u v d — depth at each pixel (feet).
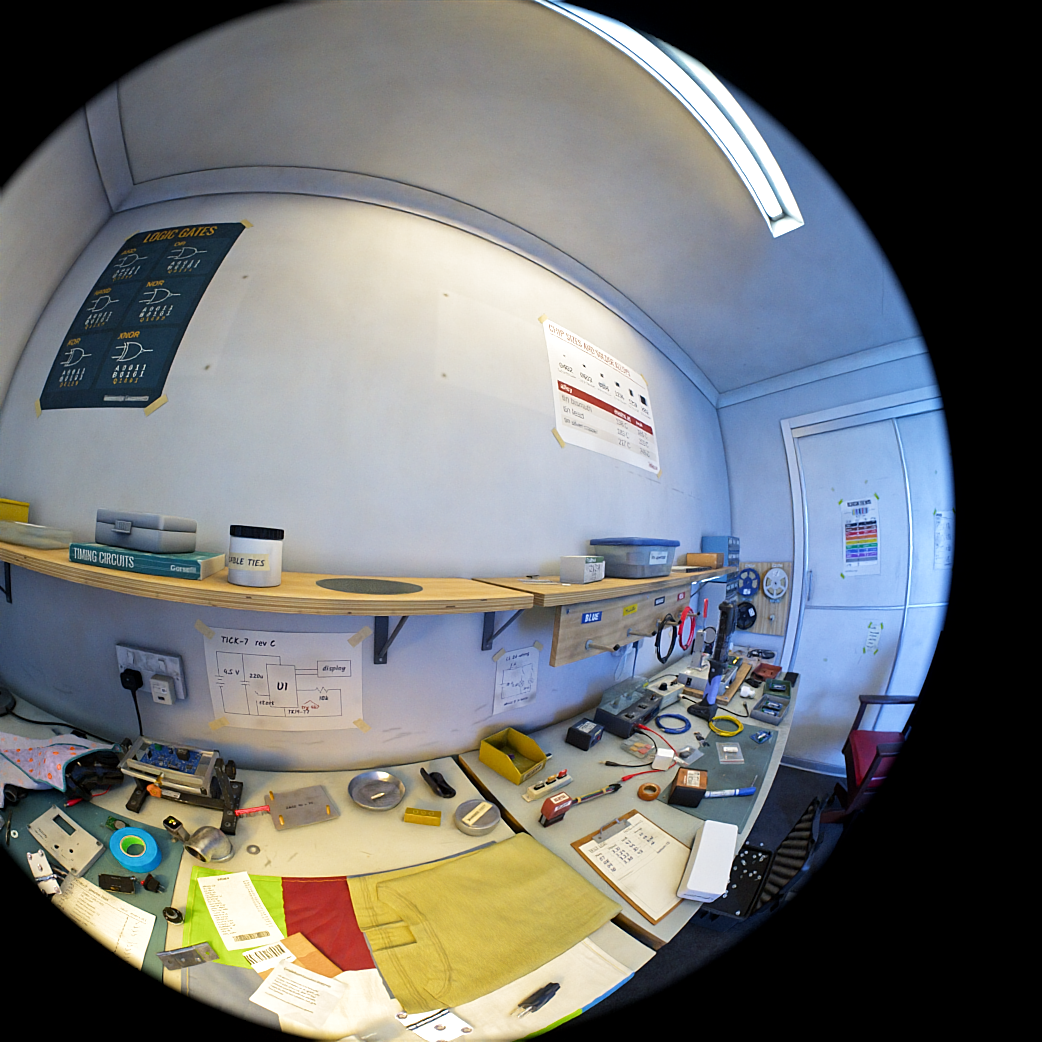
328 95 0.675
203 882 0.375
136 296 1.236
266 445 1.618
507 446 2.186
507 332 2.308
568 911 0.381
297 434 1.685
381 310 1.921
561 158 1.253
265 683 1.499
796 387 2.464
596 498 2.507
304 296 1.727
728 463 4.398
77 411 1.105
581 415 2.528
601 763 1.476
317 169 1.539
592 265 2.587
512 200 1.935
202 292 1.453
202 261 1.431
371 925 0.405
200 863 0.478
